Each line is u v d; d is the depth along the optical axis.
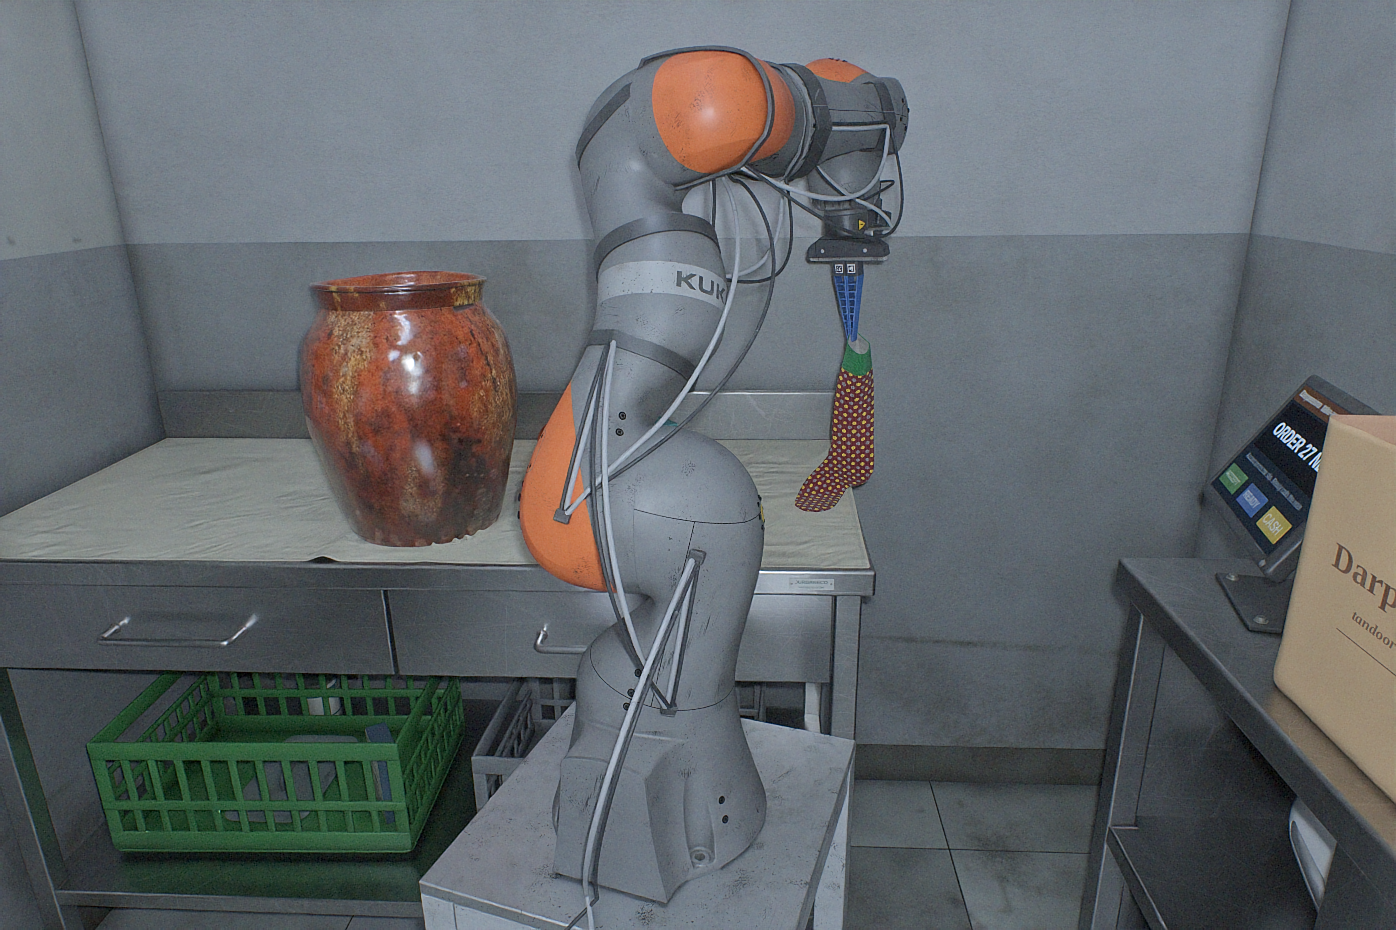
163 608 1.349
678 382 0.924
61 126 1.648
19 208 1.554
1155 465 1.842
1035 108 1.642
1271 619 0.990
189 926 1.743
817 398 1.808
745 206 1.726
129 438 1.831
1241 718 0.871
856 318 1.371
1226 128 1.635
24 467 1.566
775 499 1.516
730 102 0.893
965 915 1.742
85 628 1.368
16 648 1.386
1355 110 1.397
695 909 0.879
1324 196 1.471
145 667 1.384
